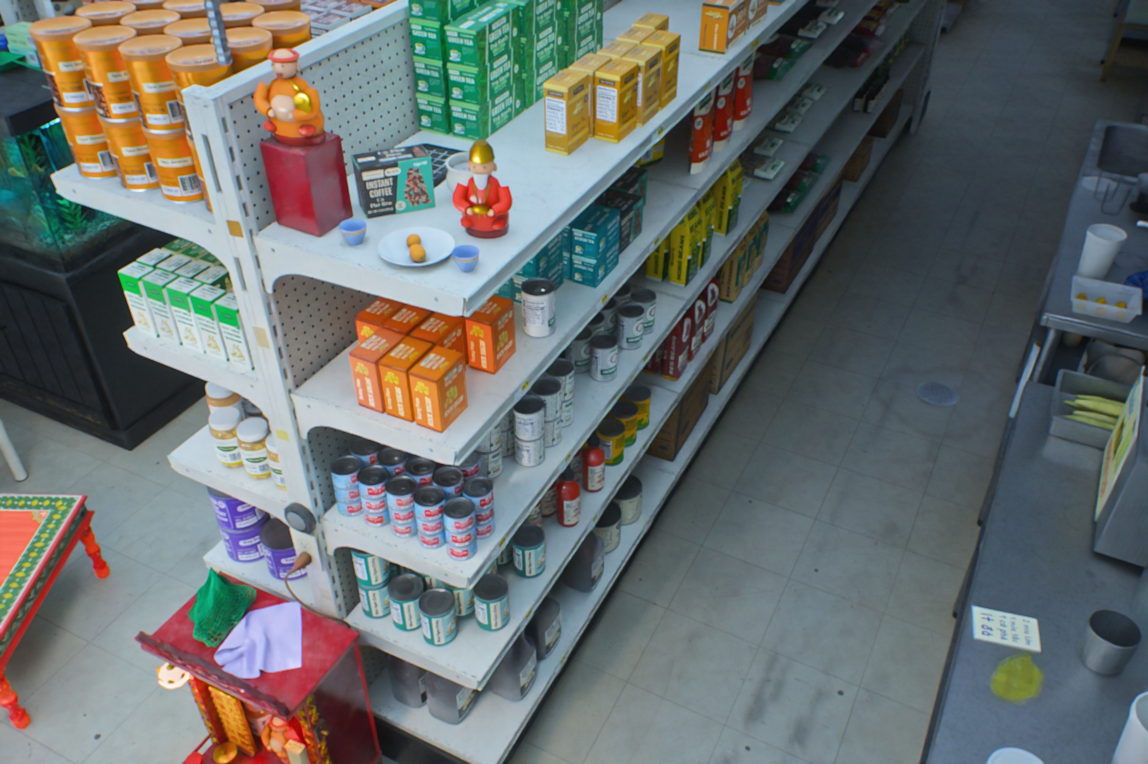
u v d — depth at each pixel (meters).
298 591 2.465
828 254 4.838
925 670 2.926
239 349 1.978
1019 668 1.868
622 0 2.828
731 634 3.020
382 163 1.722
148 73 1.661
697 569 3.224
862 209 5.205
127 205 1.841
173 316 2.027
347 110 1.882
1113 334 2.767
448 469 2.113
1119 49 7.111
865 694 2.859
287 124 1.617
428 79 1.999
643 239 2.438
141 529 3.370
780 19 2.721
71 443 3.720
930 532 3.364
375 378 1.839
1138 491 1.956
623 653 2.963
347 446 2.215
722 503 3.466
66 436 3.751
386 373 1.819
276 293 1.850
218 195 1.680
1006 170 5.565
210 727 2.512
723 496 3.494
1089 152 3.637
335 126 1.864
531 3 2.054
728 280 3.453
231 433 2.232
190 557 3.270
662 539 3.328
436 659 2.303
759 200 3.368
